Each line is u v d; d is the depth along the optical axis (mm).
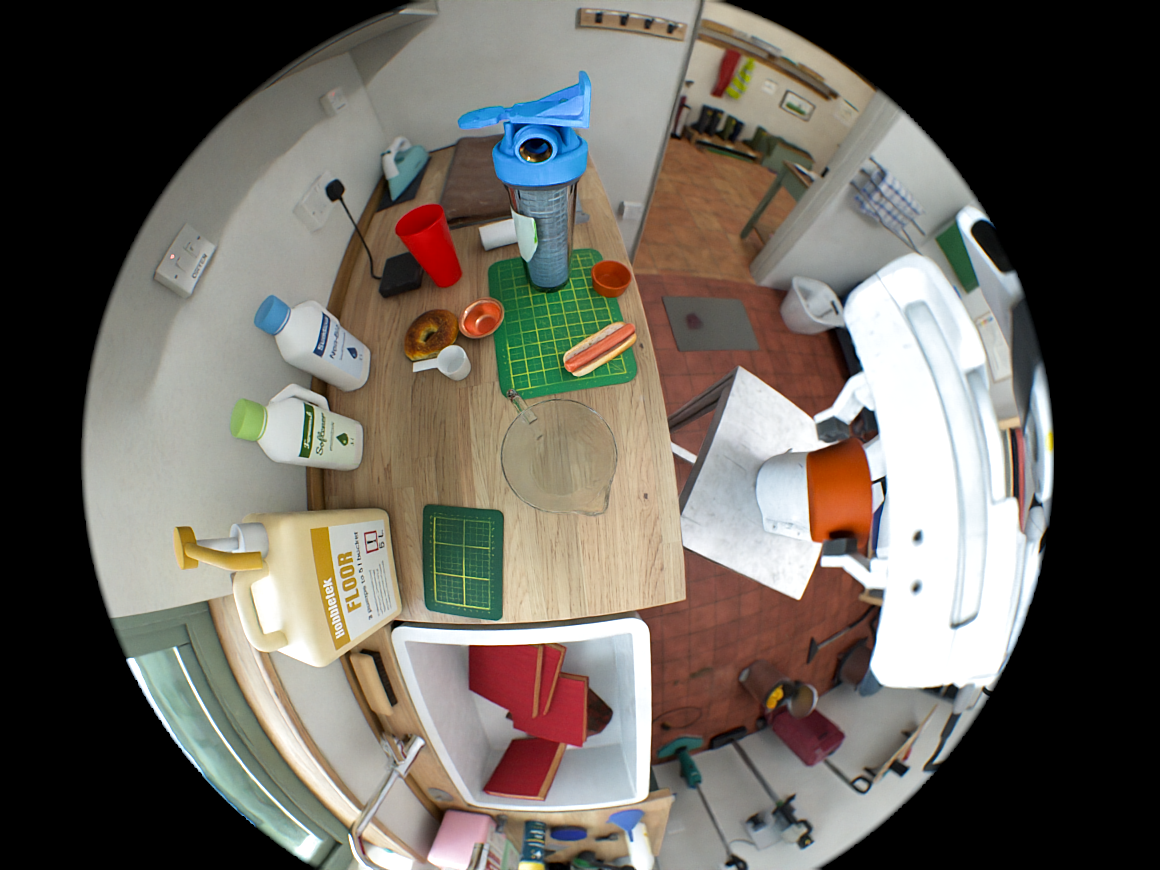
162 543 87
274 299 215
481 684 552
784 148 1360
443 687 476
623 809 346
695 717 1201
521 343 460
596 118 527
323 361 334
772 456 517
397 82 217
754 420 526
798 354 1456
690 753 1157
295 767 144
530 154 184
